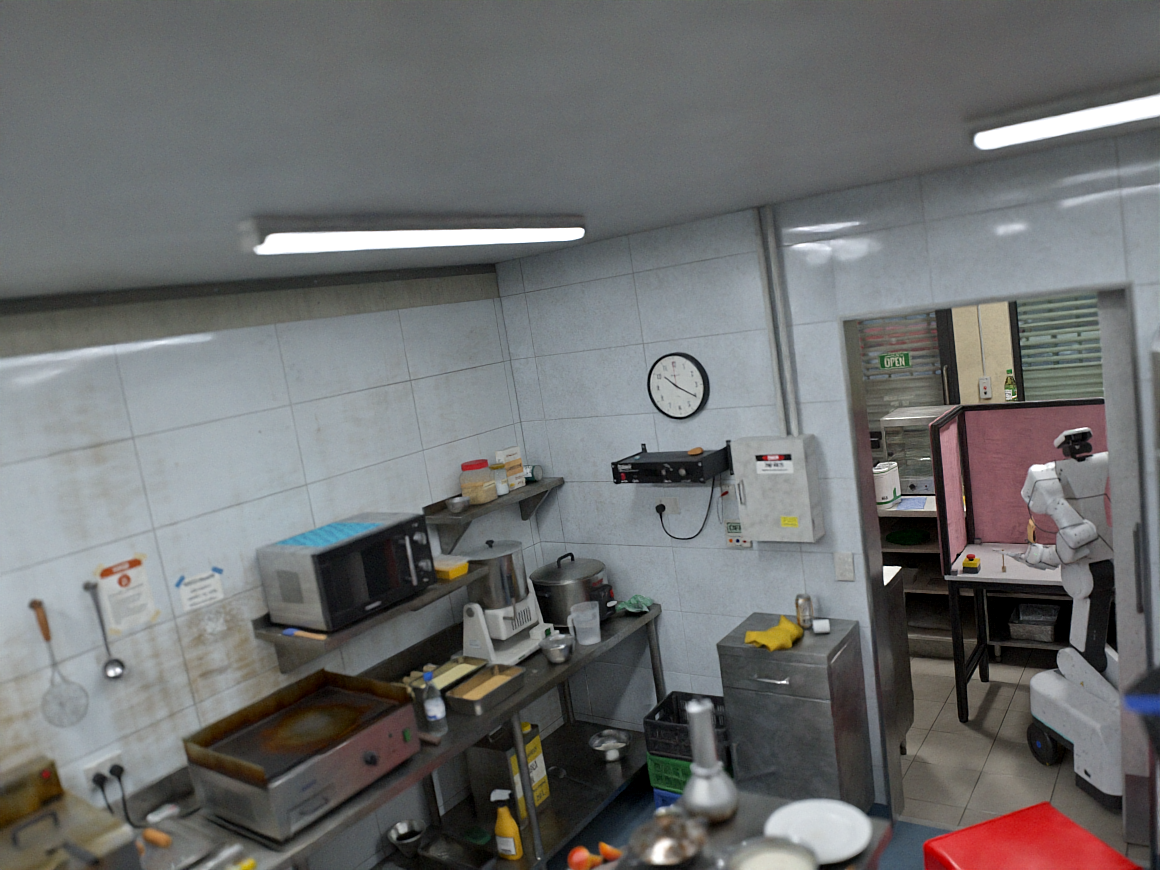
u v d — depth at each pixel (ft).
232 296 9.815
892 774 11.350
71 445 8.320
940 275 9.666
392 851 11.306
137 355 8.889
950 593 13.431
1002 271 9.279
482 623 11.214
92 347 8.518
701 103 4.502
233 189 4.795
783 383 11.041
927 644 16.258
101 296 8.606
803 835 6.850
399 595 9.986
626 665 13.504
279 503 10.196
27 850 6.393
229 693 9.563
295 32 2.627
